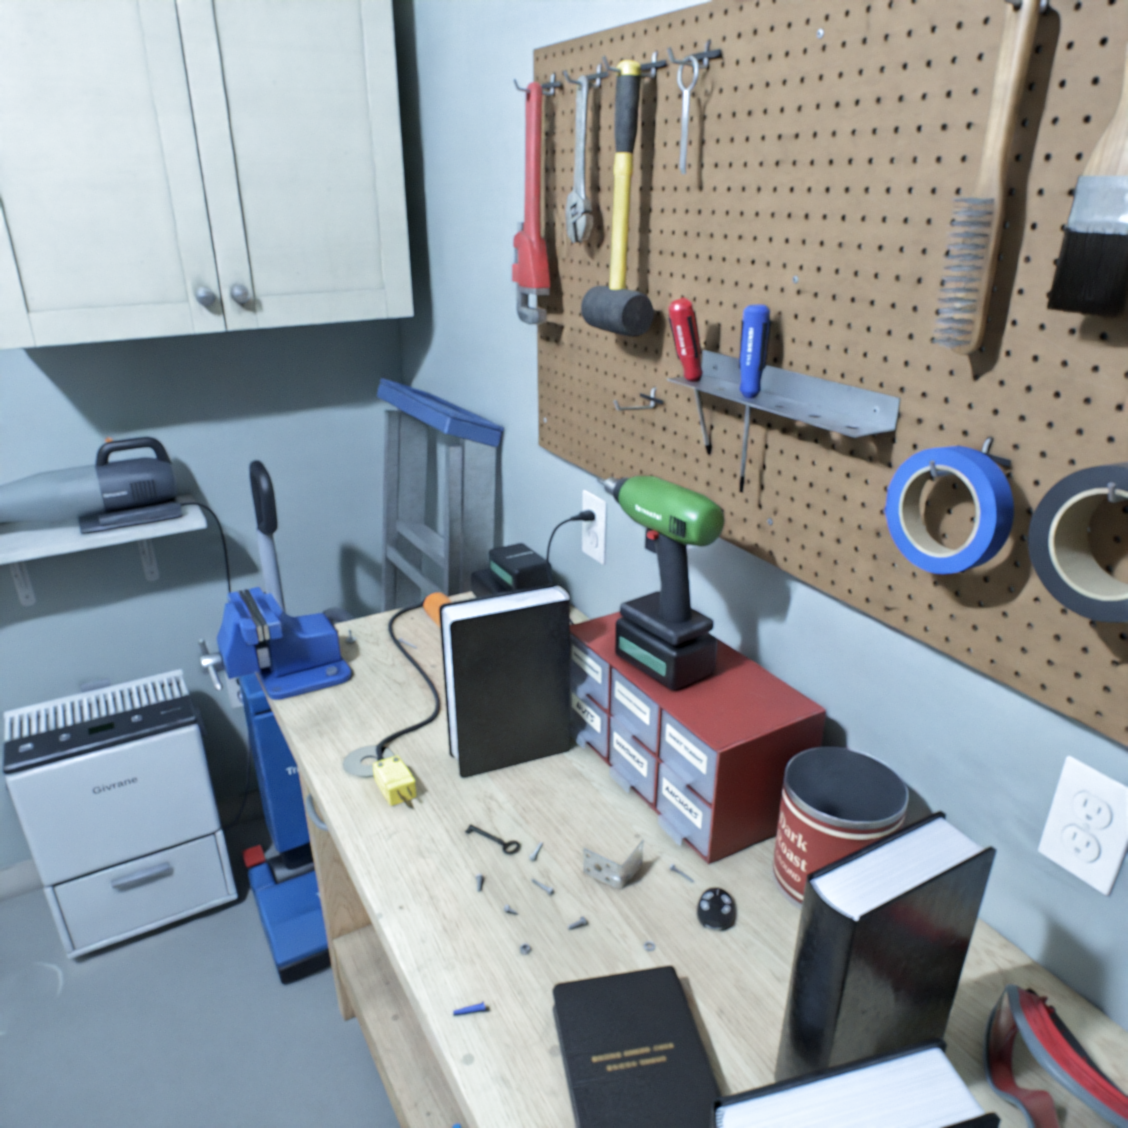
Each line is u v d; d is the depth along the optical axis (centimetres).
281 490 207.8
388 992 156.9
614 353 123.9
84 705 185.9
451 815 104.8
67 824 176.0
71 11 132.9
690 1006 80.2
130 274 150.3
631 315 108.0
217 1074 167.3
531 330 149.4
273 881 201.8
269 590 181.5
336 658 135.3
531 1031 77.8
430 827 102.9
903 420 82.5
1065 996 80.8
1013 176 68.1
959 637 82.1
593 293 112.7
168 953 194.1
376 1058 151.4
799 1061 68.6
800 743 97.4
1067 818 78.1
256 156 153.5
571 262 129.0
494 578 153.9
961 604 81.1
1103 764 74.5
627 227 107.5
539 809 105.9
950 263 74.6
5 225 138.1
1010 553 75.5
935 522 81.8
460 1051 76.0
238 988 185.7
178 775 184.7
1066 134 63.8
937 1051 51.2
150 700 191.4
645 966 84.4
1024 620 75.7
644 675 104.5
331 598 225.1
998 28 66.5
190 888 196.7
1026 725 80.4
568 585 157.8
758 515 104.0
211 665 127.8
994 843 86.5
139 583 198.7
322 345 200.2
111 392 181.3
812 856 87.5
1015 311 70.4
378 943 167.2
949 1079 49.5
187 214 150.7
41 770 169.4
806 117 84.8
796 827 88.2
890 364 82.4
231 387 193.3
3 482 177.1
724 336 102.4
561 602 106.5
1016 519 74.3
